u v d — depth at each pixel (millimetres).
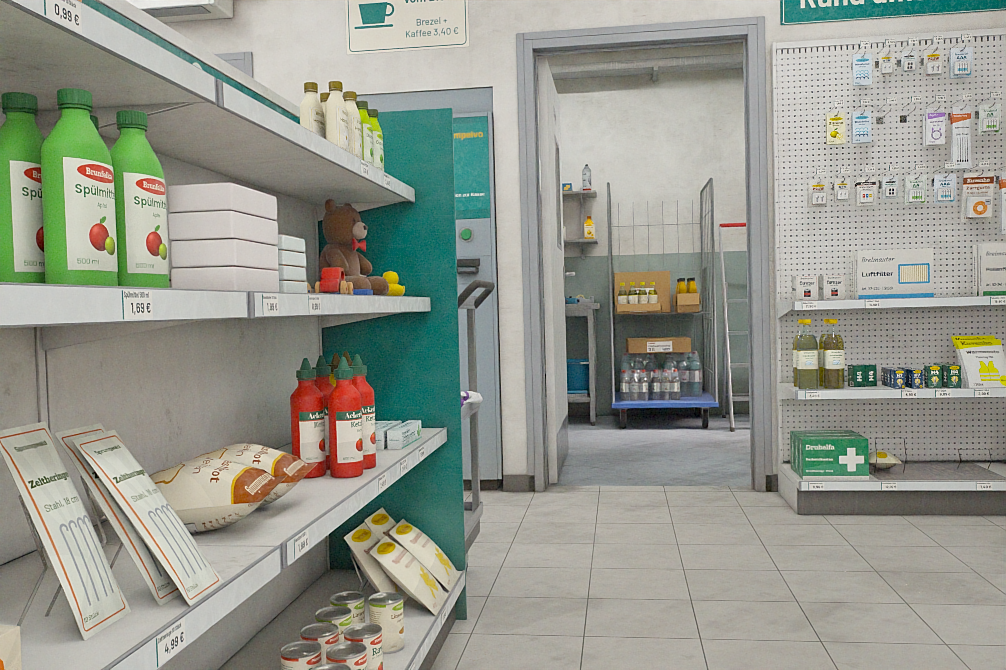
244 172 1855
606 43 3999
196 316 1079
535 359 4094
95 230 934
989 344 3546
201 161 1709
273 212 1414
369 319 2451
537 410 4101
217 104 1238
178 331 1675
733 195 6673
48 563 1188
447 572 2307
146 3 4065
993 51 3757
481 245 4097
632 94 6745
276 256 1425
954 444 3816
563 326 4984
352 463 1735
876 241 3827
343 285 1790
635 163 6761
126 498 1009
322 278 1792
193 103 1242
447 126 2402
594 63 6479
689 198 6717
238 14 4232
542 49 4064
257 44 4225
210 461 1342
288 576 2194
